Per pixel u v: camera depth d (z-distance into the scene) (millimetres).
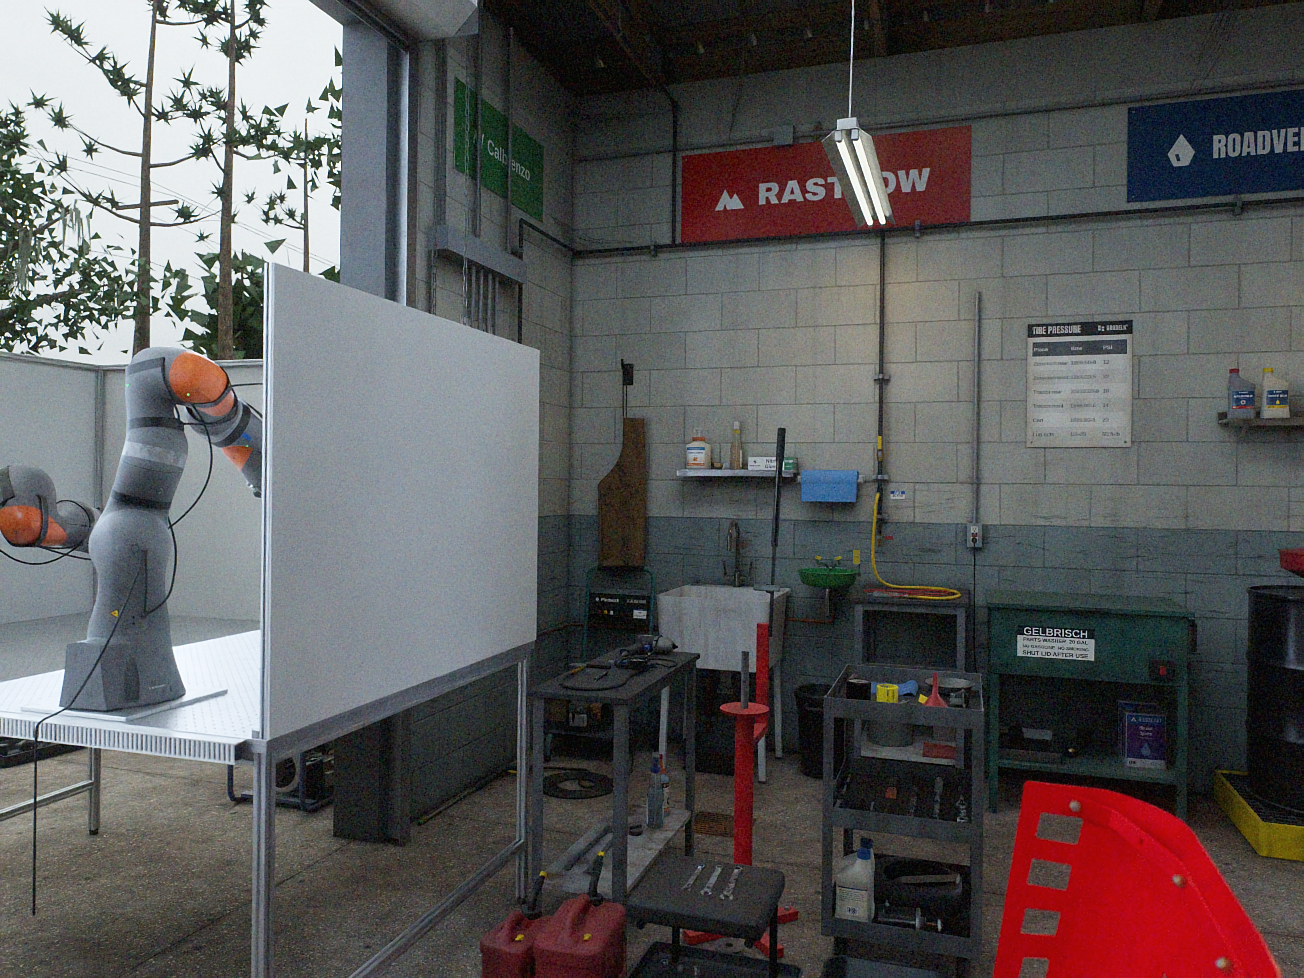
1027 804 1269
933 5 4742
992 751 4028
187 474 3577
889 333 4756
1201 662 4302
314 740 2070
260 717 1904
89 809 3662
